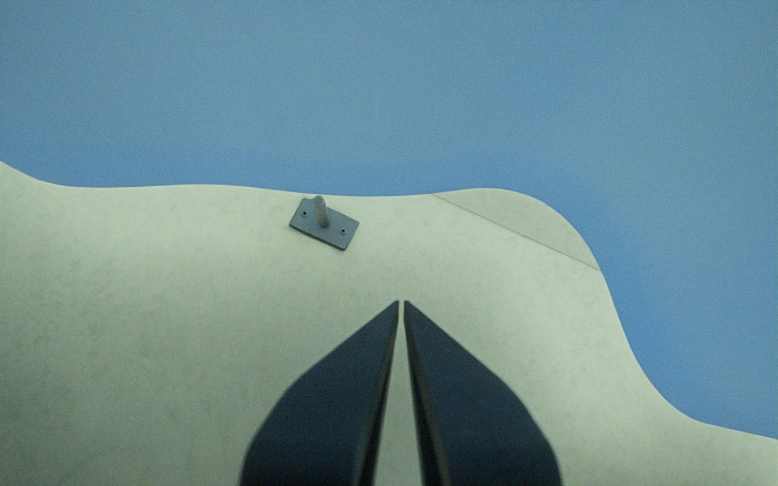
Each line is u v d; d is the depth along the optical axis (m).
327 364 0.091
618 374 0.262
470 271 0.269
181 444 0.222
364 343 0.102
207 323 0.241
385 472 0.230
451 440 0.067
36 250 0.241
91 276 0.240
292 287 0.253
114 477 0.214
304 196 0.270
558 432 0.248
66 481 0.211
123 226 0.250
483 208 0.284
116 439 0.219
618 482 0.244
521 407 0.076
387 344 0.103
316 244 0.262
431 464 0.097
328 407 0.075
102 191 0.255
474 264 0.271
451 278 0.266
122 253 0.246
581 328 0.268
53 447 0.215
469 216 0.280
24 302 0.232
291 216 0.265
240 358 0.238
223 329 0.241
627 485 0.244
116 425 0.221
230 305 0.245
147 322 0.237
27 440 0.214
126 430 0.221
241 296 0.247
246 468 0.063
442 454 0.069
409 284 0.262
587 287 0.276
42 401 0.220
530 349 0.260
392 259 0.265
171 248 0.250
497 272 0.271
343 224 0.265
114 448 0.218
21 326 0.229
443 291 0.263
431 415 0.080
